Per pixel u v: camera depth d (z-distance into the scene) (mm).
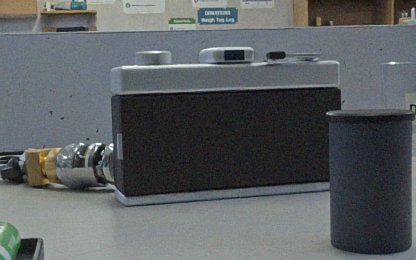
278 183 383
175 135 365
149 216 335
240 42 704
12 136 678
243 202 365
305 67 381
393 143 247
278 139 380
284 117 380
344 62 723
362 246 252
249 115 375
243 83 373
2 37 669
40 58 676
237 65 372
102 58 685
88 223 323
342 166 255
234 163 375
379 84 730
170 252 264
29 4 6172
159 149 363
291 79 380
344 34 720
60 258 260
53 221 330
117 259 256
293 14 6861
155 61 367
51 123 683
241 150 375
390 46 729
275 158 381
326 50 719
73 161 415
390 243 250
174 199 368
